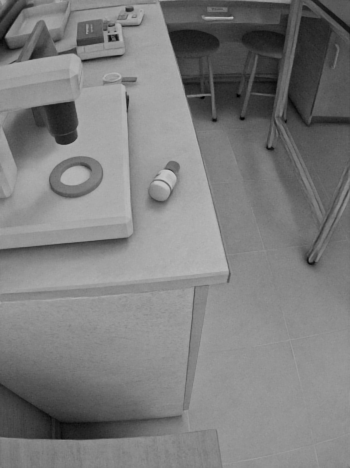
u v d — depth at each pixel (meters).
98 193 0.443
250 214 1.655
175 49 1.698
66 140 0.397
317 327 1.318
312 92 1.923
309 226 1.614
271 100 2.229
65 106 0.362
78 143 0.502
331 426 1.080
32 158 0.485
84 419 1.062
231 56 2.212
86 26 0.744
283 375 1.210
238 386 1.192
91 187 0.441
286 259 1.508
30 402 0.849
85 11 0.966
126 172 0.470
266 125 2.062
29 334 0.506
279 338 1.298
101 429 1.096
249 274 1.467
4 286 0.413
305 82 1.987
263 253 1.528
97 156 0.484
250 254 1.525
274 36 1.816
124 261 0.436
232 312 1.367
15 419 0.783
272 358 1.251
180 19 1.492
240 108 2.162
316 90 1.874
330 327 1.315
